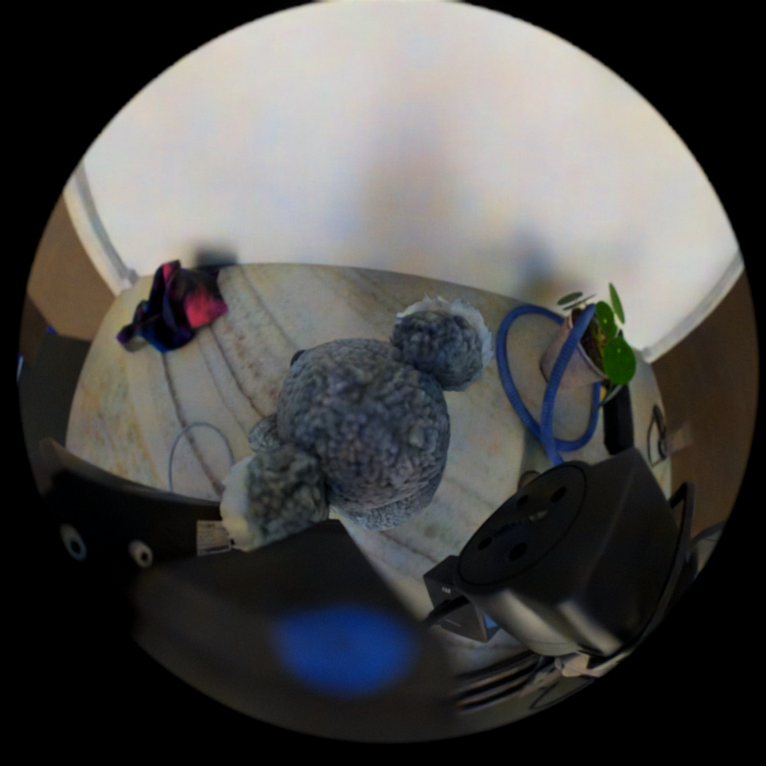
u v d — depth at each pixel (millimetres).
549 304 394
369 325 319
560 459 243
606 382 251
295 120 142
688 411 329
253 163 185
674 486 303
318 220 286
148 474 169
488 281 372
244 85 69
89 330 701
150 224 208
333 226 297
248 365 267
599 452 275
